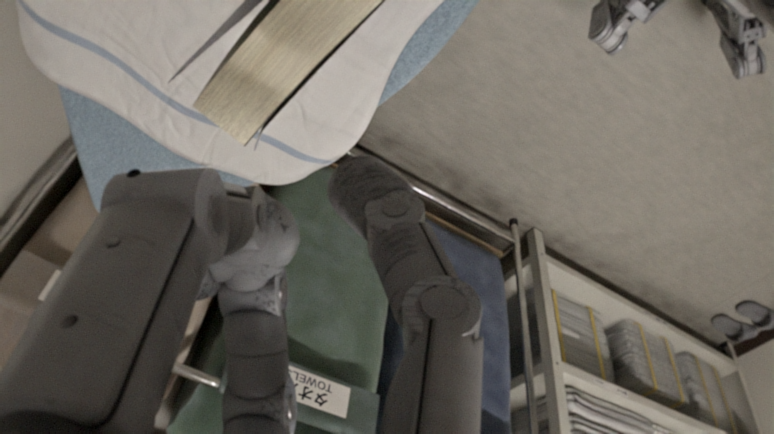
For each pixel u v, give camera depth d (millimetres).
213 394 1203
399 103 1386
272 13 195
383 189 138
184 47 402
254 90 221
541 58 1253
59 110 834
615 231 1648
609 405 1390
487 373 1215
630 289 1848
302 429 1256
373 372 1037
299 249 1128
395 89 418
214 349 910
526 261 1619
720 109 1292
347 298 1108
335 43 203
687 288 1818
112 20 388
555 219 1635
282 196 1200
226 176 500
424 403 92
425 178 1564
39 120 769
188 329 890
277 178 495
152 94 437
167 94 436
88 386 53
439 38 382
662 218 1588
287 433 134
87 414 52
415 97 1368
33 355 55
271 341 137
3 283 710
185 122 456
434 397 93
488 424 1127
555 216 1625
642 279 1803
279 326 139
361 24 198
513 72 1288
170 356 67
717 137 1355
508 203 1605
